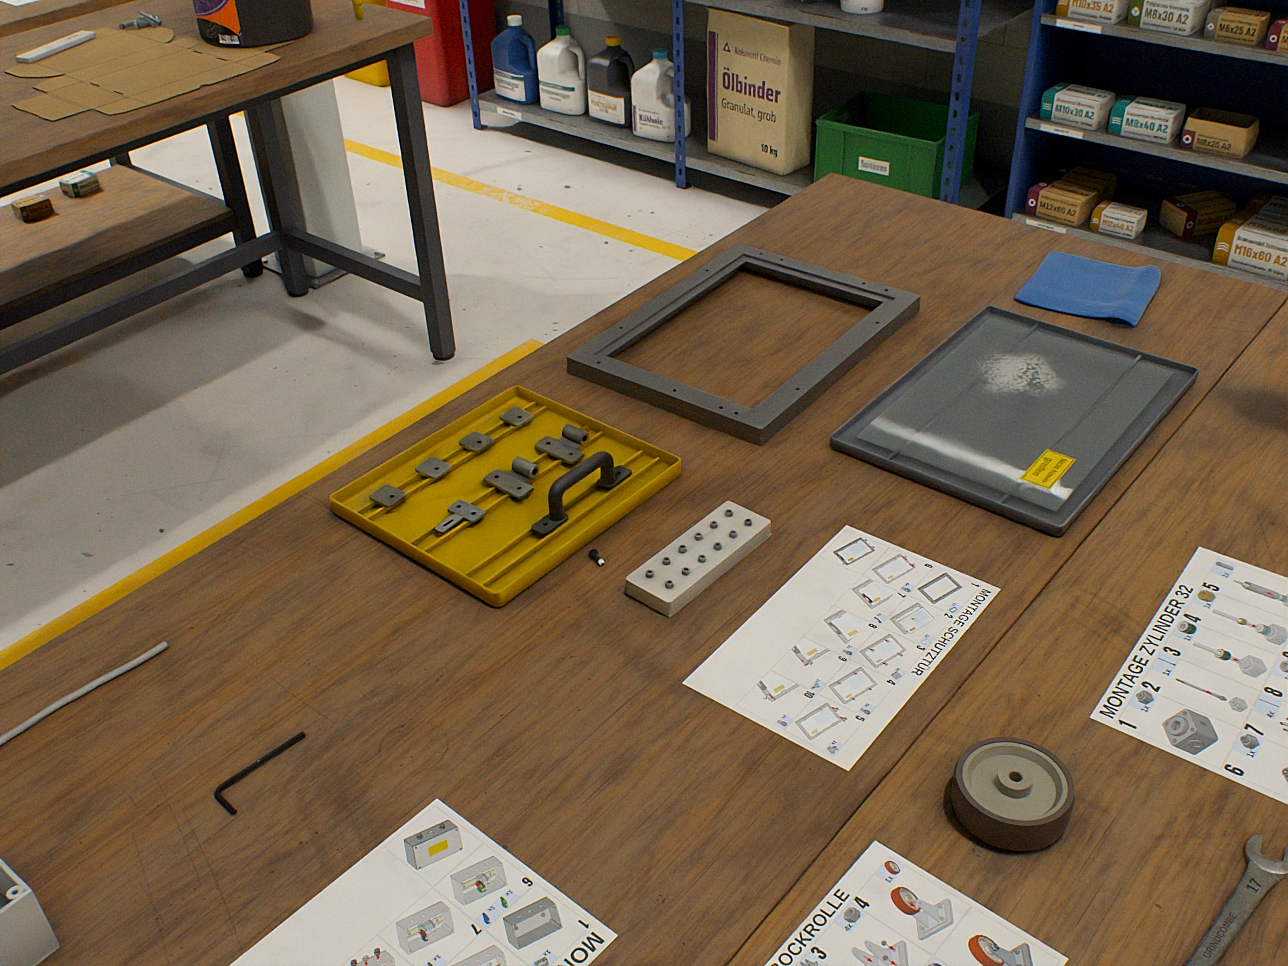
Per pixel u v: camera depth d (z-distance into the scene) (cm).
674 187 437.6
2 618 268.8
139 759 115.3
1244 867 101.9
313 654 125.6
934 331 172.3
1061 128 356.0
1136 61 367.9
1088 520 138.3
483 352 351.5
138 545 287.3
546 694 120.0
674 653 123.9
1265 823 105.2
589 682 121.1
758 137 411.2
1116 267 183.6
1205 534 135.6
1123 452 147.5
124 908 102.5
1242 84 352.6
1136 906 99.3
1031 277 182.2
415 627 128.2
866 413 155.5
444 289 338.5
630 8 477.0
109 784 113.0
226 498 300.6
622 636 126.1
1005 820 102.0
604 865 104.2
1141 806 107.1
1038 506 139.9
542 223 417.9
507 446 153.0
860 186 211.8
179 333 366.4
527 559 135.6
